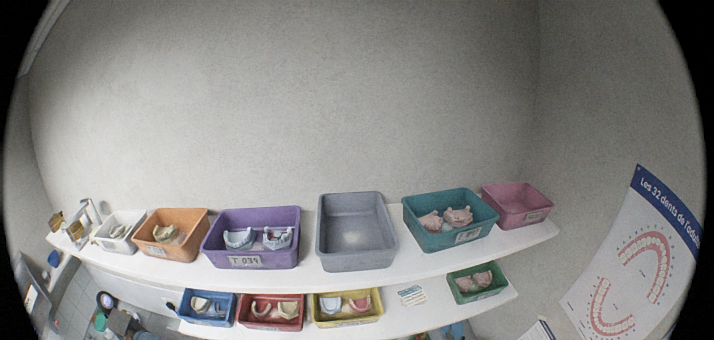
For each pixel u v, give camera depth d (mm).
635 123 154
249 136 421
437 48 383
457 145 492
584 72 266
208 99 370
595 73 234
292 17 326
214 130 402
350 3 326
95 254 276
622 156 204
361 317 483
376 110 433
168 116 365
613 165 233
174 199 457
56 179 299
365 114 434
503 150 517
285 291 327
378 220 463
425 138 474
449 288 597
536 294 453
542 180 471
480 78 420
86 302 440
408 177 515
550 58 360
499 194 509
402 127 456
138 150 379
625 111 177
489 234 416
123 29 226
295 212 438
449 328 781
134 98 321
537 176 490
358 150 468
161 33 274
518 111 467
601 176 270
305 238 430
